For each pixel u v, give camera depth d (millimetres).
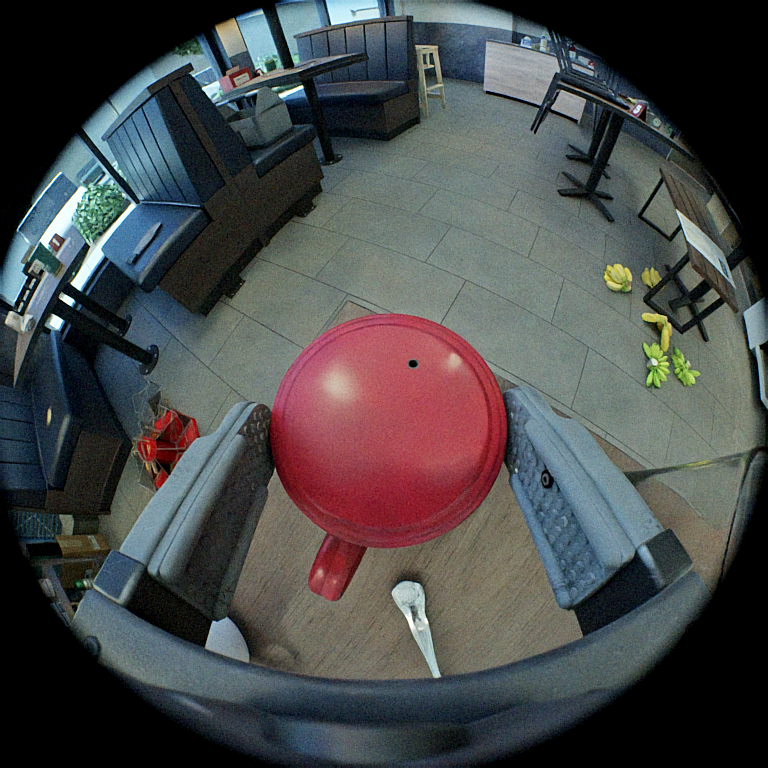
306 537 175
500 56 1369
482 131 1566
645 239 1087
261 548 175
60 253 600
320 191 1412
